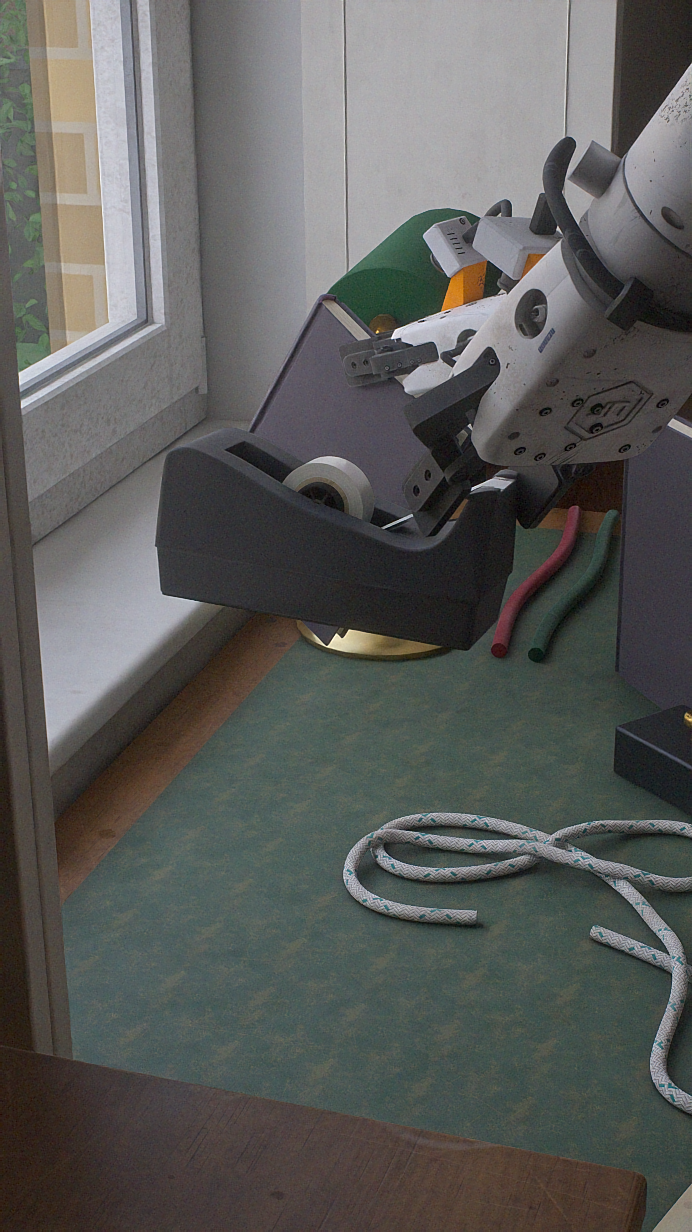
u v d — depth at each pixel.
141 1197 0.642
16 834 0.786
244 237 2.010
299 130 1.948
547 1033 1.158
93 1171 0.655
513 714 1.565
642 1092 1.103
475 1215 0.632
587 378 0.814
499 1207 0.635
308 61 1.880
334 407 1.454
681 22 3.771
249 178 1.984
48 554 1.723
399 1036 1.157
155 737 1.537
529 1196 0.640
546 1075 1.119
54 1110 0.686
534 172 1.850
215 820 1.408
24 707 0.783
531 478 0.933
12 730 0.771
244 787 1.455
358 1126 0.675
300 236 1.989
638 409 0.854
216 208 2.008
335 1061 1.135
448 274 1.337
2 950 0.811
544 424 0.834
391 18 1.839
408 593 0.907
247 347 2.055
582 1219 0.629
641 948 1.226
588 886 1.314
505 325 0.820
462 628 0.905
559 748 1.508
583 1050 1.141
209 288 2.044
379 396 1.421
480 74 1.832
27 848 0.796
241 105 1.957
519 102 1.830
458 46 1.829
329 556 0.914
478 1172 0.651
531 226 0.876
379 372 1.347
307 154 1.916
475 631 0.911
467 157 1.866
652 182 0.754
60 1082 0.701
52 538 1.761
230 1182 0.648
